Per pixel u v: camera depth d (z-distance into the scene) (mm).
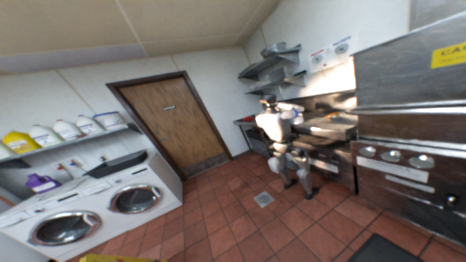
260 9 1331
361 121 689
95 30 1027
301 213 1098
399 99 533
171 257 1038
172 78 1843
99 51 1286
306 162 1072
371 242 796
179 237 1189
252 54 2040
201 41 1624
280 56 1356
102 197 1257
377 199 834
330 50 1090
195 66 1895
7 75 1256
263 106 2429
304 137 1386
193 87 1925
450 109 413
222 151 2414
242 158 2430
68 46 1112
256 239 996
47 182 1369
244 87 2258
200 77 1950
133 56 1553
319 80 1404
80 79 1466
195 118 2107
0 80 1257
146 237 1288
